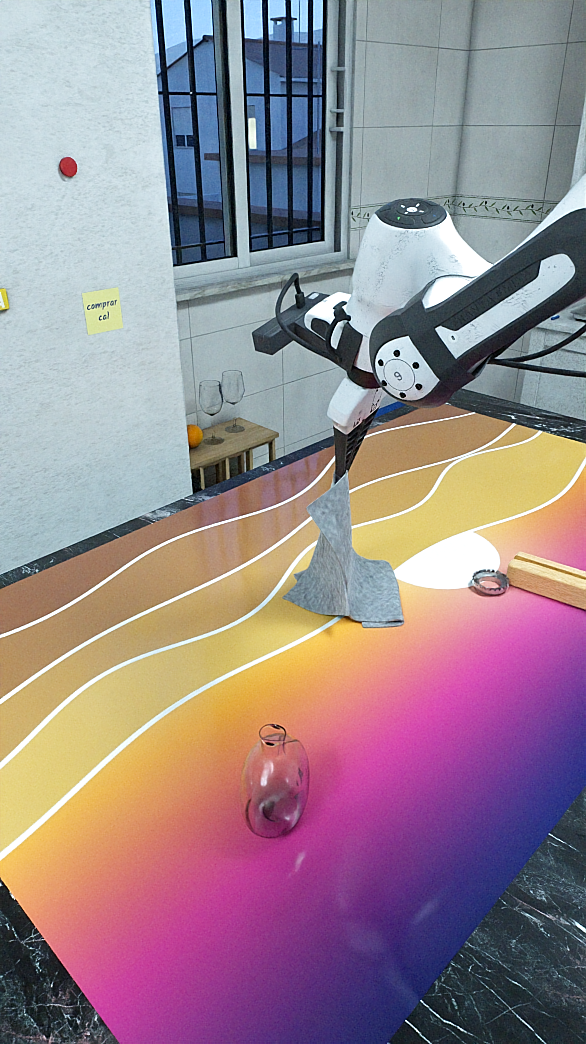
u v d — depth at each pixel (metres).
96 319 1.319
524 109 2.659
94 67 1.163
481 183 2.878
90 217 1.245
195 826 0.769
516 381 3.074
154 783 0.820
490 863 0.729
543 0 2.487
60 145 1.168
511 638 1.043
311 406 2.808
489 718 0.905
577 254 0.542
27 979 0.634
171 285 1.406
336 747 0.865
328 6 2.283
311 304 0.910
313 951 0.653
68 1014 0.609
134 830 0.766
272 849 0.744
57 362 1.296
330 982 0.629
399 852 0.740
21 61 1.086
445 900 0.695
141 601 1.130
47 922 0.678
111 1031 0.597
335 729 0.890
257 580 1.180
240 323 2.413
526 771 0.831
